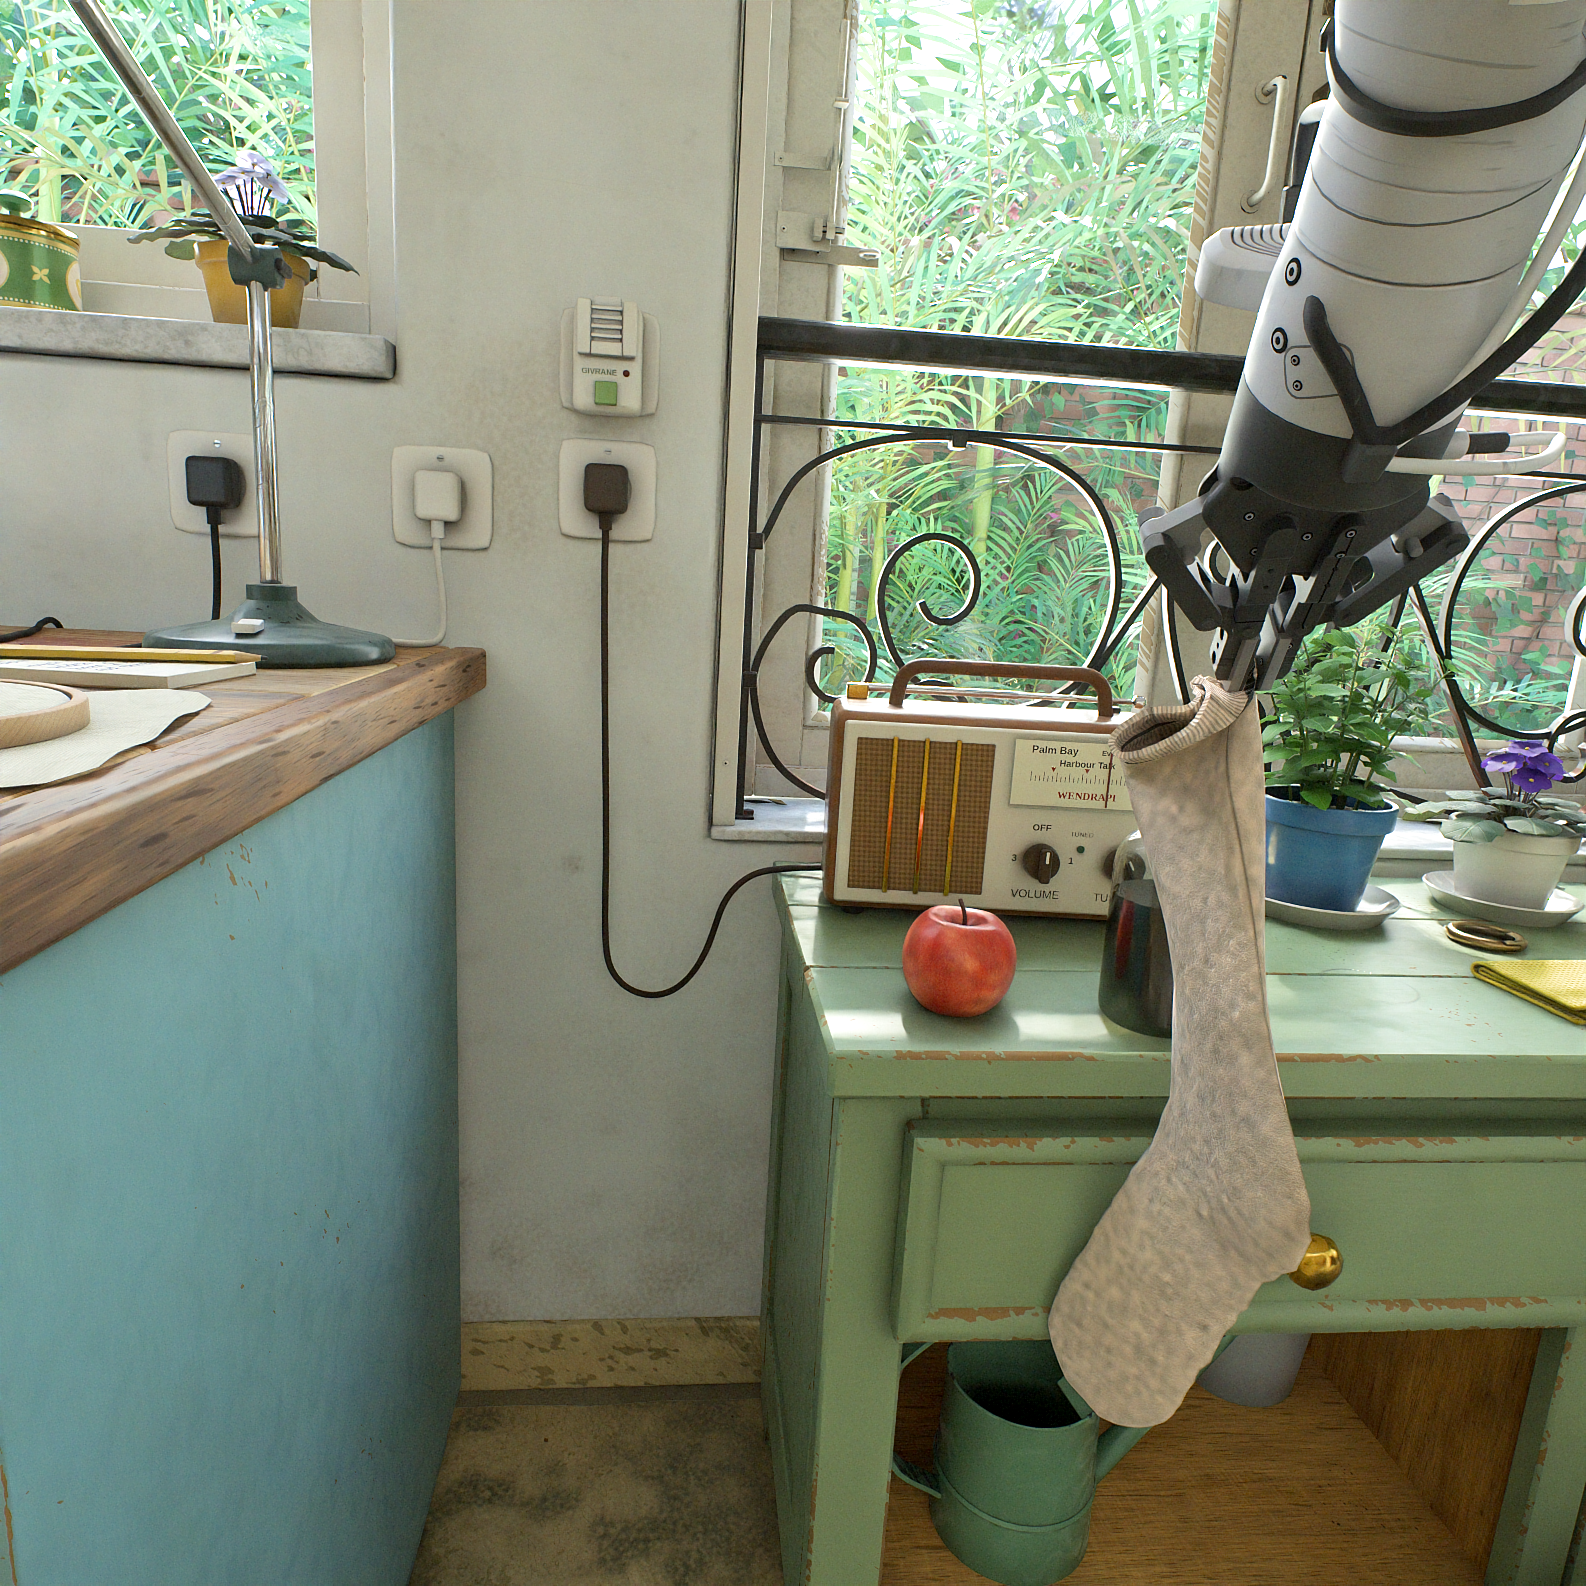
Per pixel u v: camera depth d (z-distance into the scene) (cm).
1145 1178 57.8
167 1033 39.7
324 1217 58.8
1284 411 36.1
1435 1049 63.8
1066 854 80.7
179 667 58.0
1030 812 80.0
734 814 98.3
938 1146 60.4
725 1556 90.7
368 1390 68.9
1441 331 32.1
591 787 96.6
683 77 85.1
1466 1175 65.3
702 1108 104.5
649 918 99.8
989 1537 76.2
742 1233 107.9
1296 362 34.6
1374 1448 91.0
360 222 98.5
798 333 91.7
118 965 36.0
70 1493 34.2
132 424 86.5
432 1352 88.0
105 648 58.8
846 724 78.8
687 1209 106.7
